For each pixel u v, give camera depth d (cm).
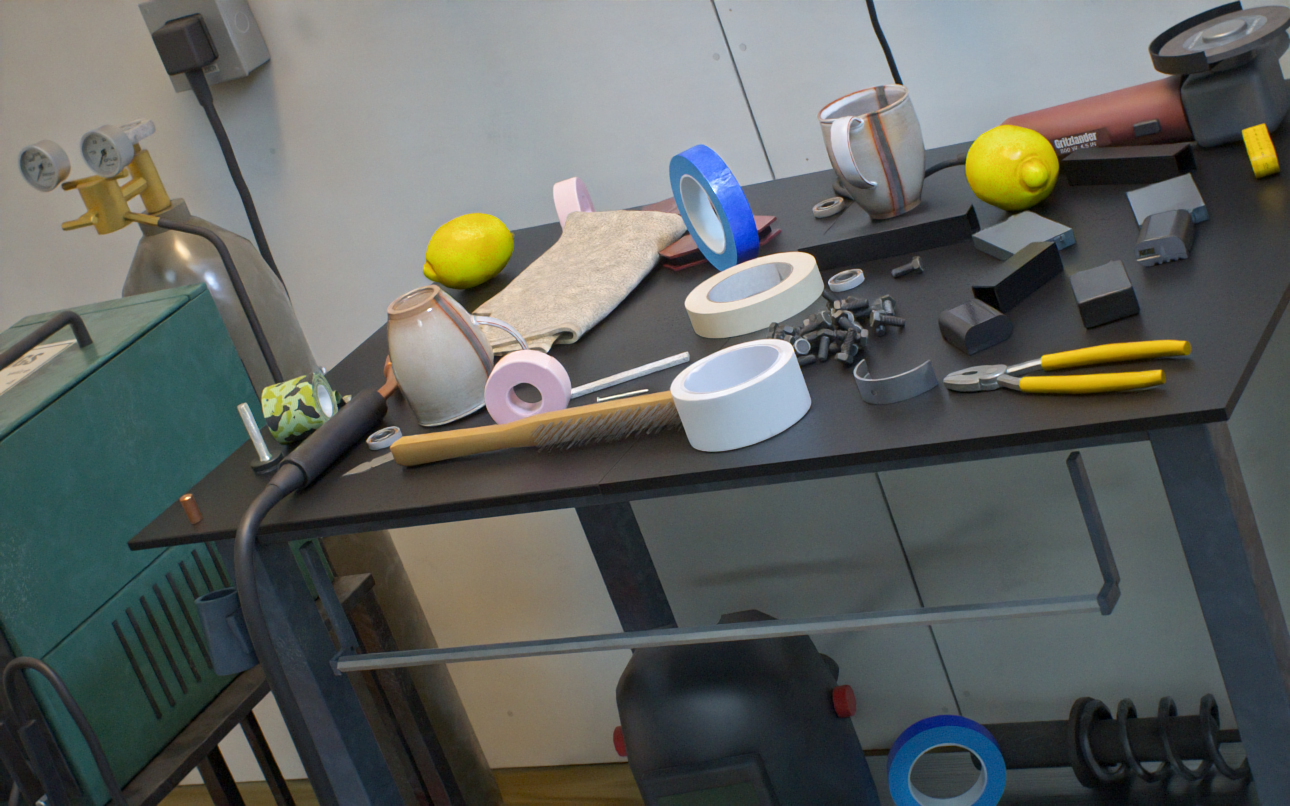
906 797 246.8
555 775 306.2
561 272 230.9
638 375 205.9
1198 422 162.0
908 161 218.8
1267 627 174.3
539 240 256.2
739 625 191.7
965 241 208.6
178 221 261.1
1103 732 243.3
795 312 206.7
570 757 303.2
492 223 246.4
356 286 282.5
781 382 183.0
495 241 245.5
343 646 214.7
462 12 258.4
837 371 191.1
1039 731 247.0
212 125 270.2
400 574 276.7
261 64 273.3
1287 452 240.6
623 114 255.6
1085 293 181.4
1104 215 202.6
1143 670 260.0
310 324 288.3
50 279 303.4
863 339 191.9
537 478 192.5
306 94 272.5
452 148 267.3
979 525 260.4
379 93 268.1
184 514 214.5
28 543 223.6
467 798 281.9
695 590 281.8
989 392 176.7
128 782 230.8
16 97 291.6
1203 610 175.6
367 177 274.3
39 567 224.4
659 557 281.8
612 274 227.4
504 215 268.5
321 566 212.8
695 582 281.2
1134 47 227.8
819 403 186.2
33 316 260.2
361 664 211.6
